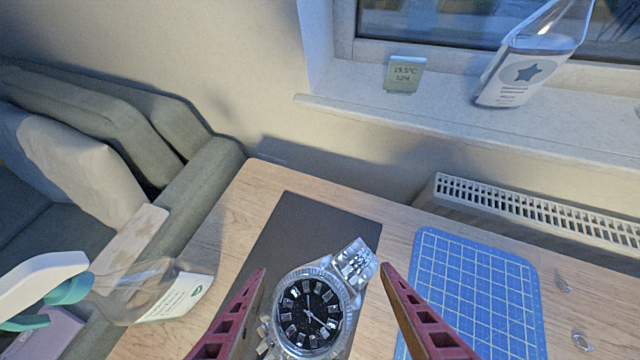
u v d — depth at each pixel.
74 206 0.921
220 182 0.795
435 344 0.073
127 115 0.602
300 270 0.097
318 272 0.096
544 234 0.460
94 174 0.586
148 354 0.369
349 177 0.792
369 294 0.387
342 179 0.828
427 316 0.080
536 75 0.357
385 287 0.104
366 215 0.468
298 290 0.096
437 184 0.509
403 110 0.455
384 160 0.620
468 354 0.064
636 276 0.468
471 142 0.409
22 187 1.001
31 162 0.764
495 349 0.330
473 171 0.518
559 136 0.383
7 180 1.035
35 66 0.931
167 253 0.663
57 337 0.497
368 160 0.652
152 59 0.652
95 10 0.567
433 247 0.417
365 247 0.112
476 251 0.407
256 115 0.686
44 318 0.222
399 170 0.632
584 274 0.375
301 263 0.424
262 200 0.512
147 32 0.559
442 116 0.435
